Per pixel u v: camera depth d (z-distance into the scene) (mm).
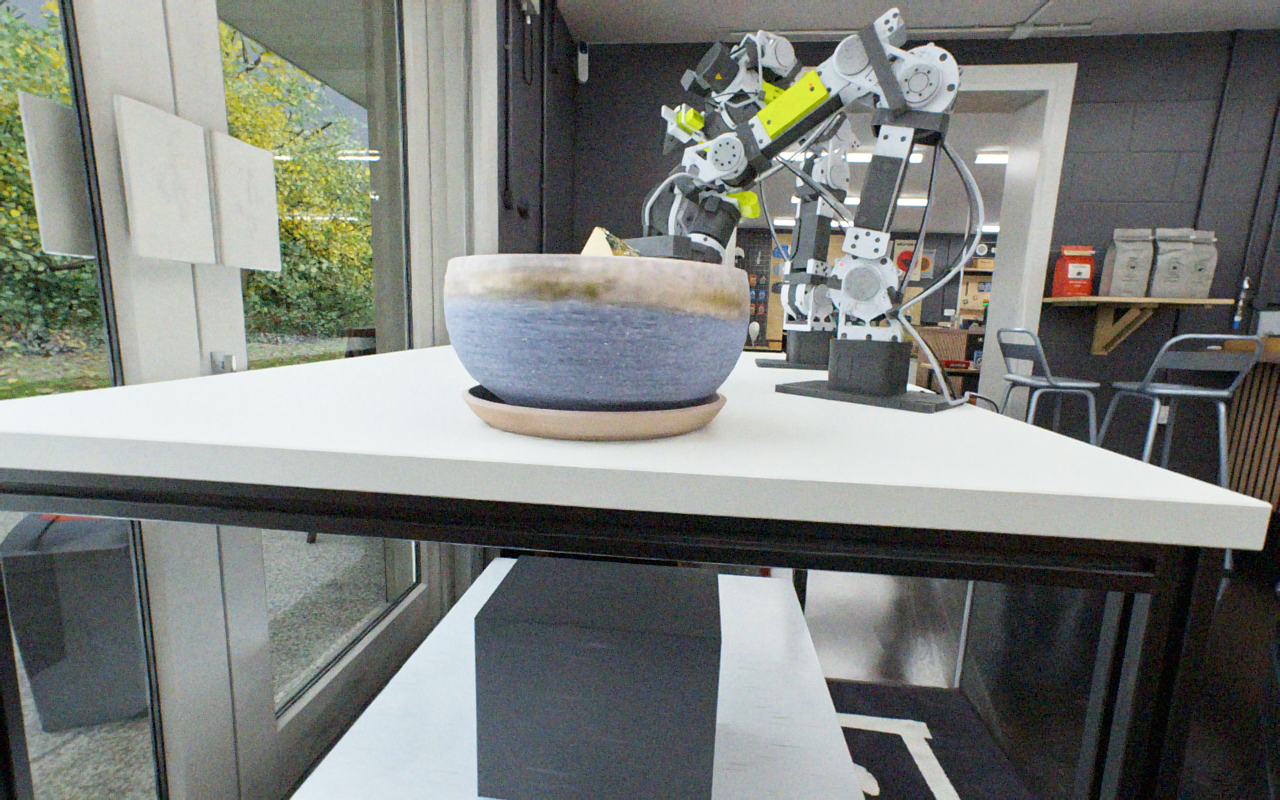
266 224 984
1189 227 2784
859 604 2053
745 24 2700
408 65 1518
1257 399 2768
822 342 1157
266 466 420
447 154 1696
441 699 1140
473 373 489
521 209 2186
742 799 925
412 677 1204
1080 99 2748
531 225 2371
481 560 1768
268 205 987
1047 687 1612
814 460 427
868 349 719
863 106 3033
